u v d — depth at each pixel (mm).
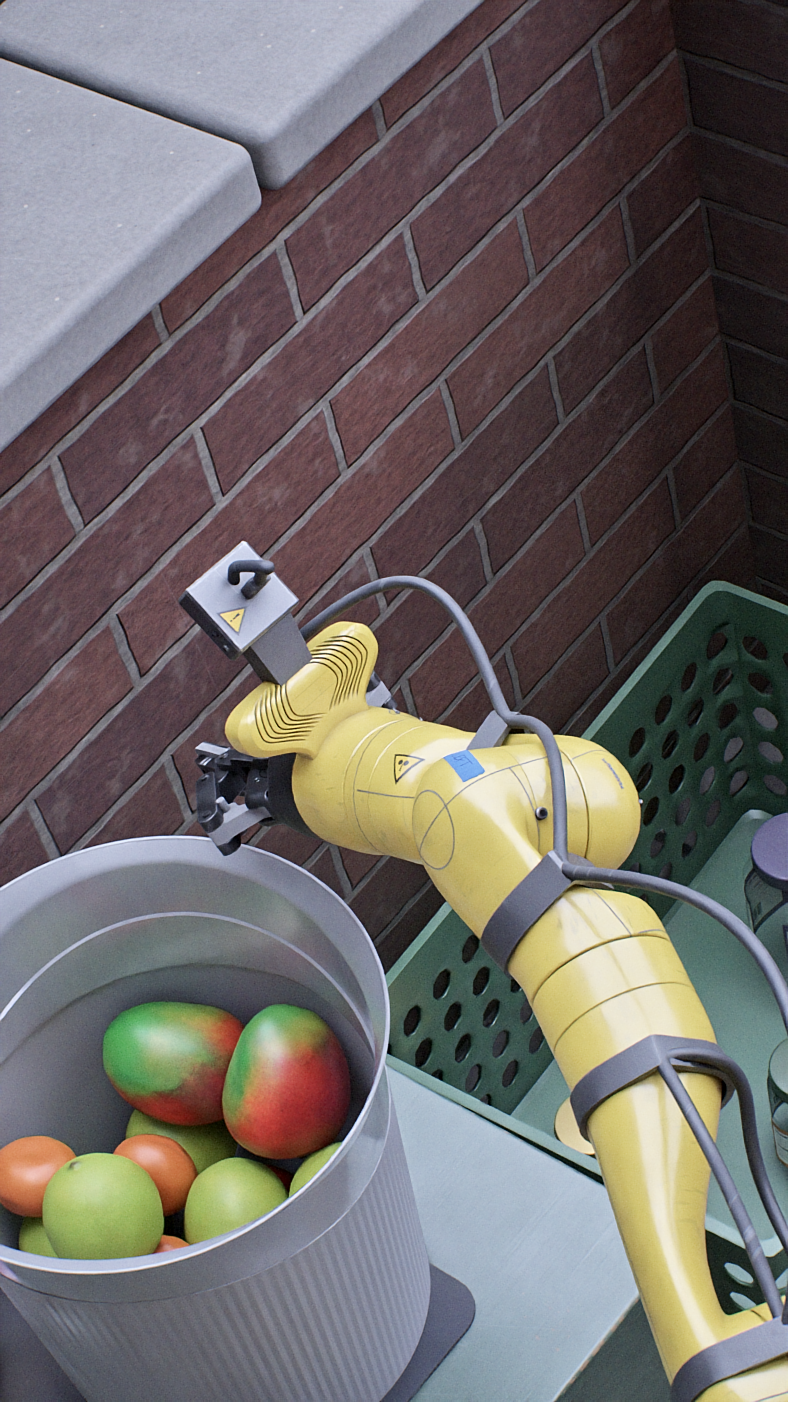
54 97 1967
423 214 2114
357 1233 1653
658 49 2268
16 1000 1753
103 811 2095
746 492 2650
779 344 2468
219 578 1527
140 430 1963
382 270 2103
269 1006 1754
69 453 1916
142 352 1933
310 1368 1701
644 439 2481
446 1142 1898
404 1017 2371
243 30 1976
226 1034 1778
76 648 2000
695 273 2441
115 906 1747
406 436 2207
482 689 2434
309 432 2111
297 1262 1614
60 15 2026
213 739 2166
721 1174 1277
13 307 1836
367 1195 1647
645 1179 1304
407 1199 1735
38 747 2010
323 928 1687
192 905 1747
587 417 2396
